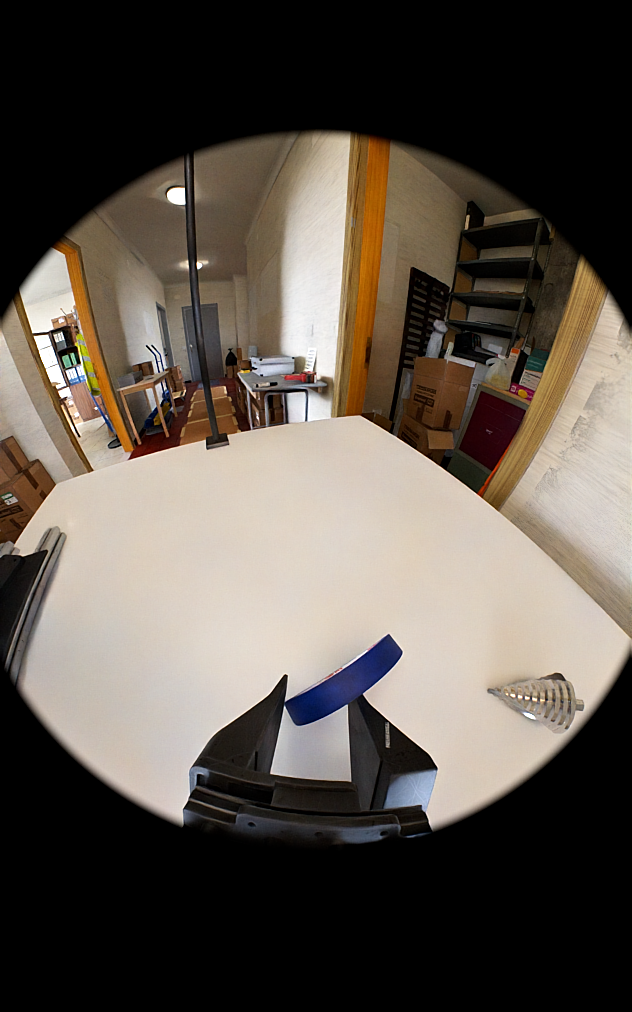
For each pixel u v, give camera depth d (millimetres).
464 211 894
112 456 1873
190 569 237
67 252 582
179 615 189
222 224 1545
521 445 369
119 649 144
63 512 279
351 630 194
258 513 323
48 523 251
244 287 3869
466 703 123
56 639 124
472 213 840
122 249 1277
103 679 116
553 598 191
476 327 1547
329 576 246
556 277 695
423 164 582
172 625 179
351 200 467
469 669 149
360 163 345
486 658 154
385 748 51
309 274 1029
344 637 189
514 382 1192
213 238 1847
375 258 675
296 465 433
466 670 149
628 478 178
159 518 299
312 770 93
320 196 626
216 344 4936
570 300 168
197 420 2620
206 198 1019
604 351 166
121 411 1724
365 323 881
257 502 342
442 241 1093
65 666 109
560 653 132
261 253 1689
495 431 1275
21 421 589
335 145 364
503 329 1177
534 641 154
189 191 149
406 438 1908
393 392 2046
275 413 2090
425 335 1693
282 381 1221
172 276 2900
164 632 171
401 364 1788
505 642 162
